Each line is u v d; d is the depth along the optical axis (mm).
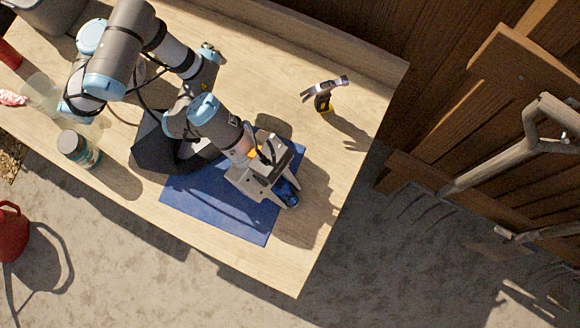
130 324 1655
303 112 1008
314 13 1065
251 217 954
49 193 1778
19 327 1636
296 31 982
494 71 642
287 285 922
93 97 681
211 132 767
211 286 1694
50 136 1000
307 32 963
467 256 1711
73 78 782
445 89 1084
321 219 953
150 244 1731
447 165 1540
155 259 1717
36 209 1762
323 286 1692
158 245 1730
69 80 785
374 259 1714
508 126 1072
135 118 1008
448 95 1107
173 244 1731
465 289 1679
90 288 1686
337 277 1700
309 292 1687
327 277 1700
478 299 1668
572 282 1668
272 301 1680
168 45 744
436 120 1029
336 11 1002
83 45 828
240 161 823
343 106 1011
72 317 1656
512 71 614
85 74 635
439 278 1692
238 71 1032
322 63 1035
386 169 1605
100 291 1684
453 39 883
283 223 952
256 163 766
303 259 934
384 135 1599
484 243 1399
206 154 966
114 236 1737
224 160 983
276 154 763
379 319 1659
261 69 1032
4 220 1544
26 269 1699
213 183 971
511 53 577
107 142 995
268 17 979
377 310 1668
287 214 956
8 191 1780
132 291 1686
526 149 699
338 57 1005
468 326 1642
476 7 748
